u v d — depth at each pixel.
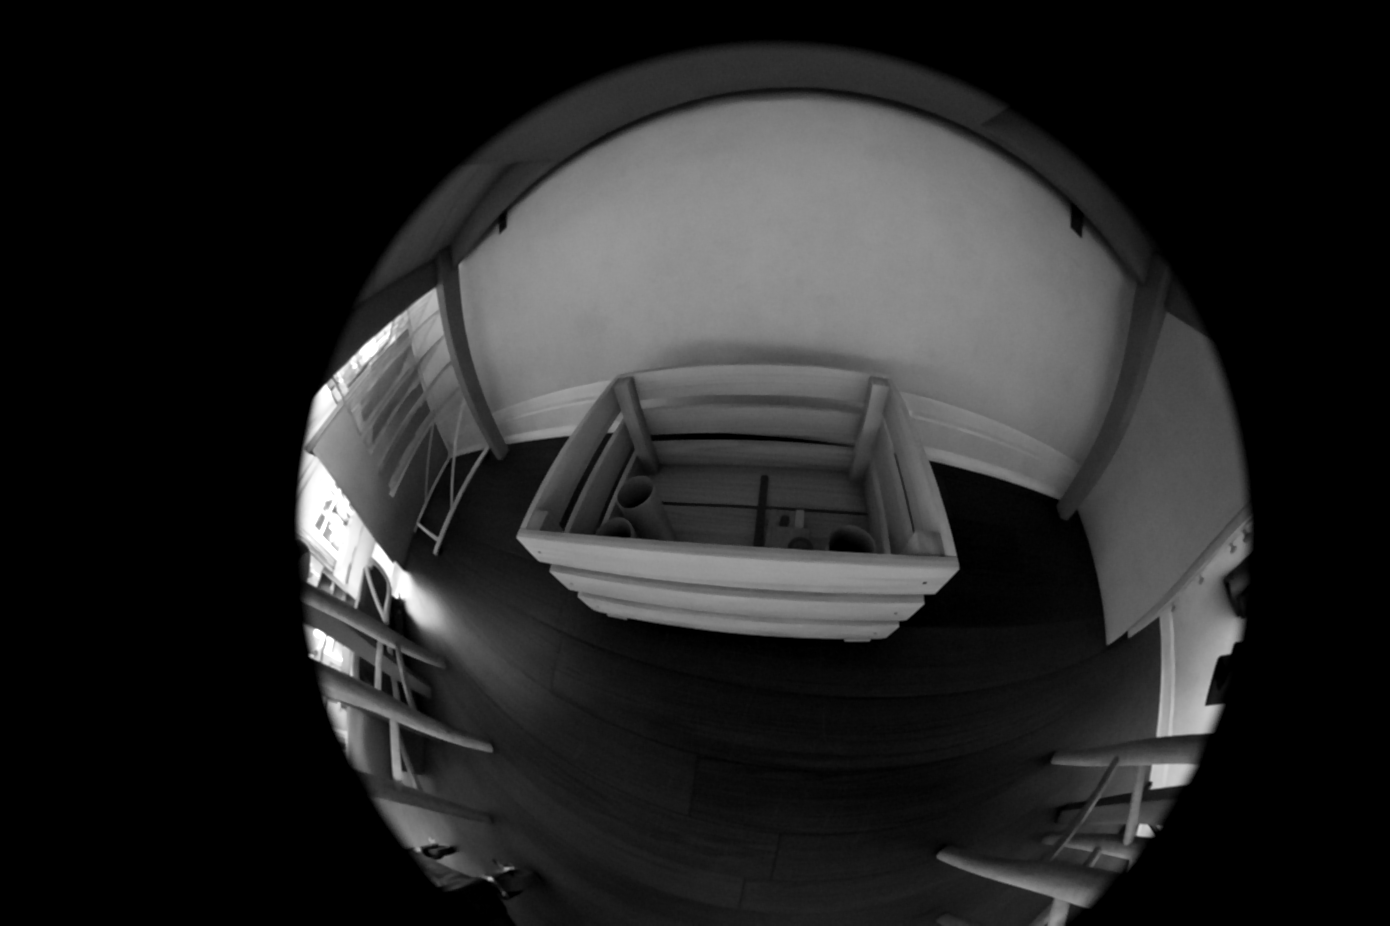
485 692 0.227
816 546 0.364
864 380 0.306
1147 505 0.137
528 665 0.273
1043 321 0.194
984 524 0.399
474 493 0.451
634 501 0.307
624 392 0.307
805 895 0.128
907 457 0.251
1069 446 0.350
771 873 0.156
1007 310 0.221
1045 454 0.389
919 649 0.305
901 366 0.367
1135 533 0.188
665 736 0.253
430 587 0.296
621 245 0.220
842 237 0.221
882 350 0.353
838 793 0.221
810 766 0.241
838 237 0.222
